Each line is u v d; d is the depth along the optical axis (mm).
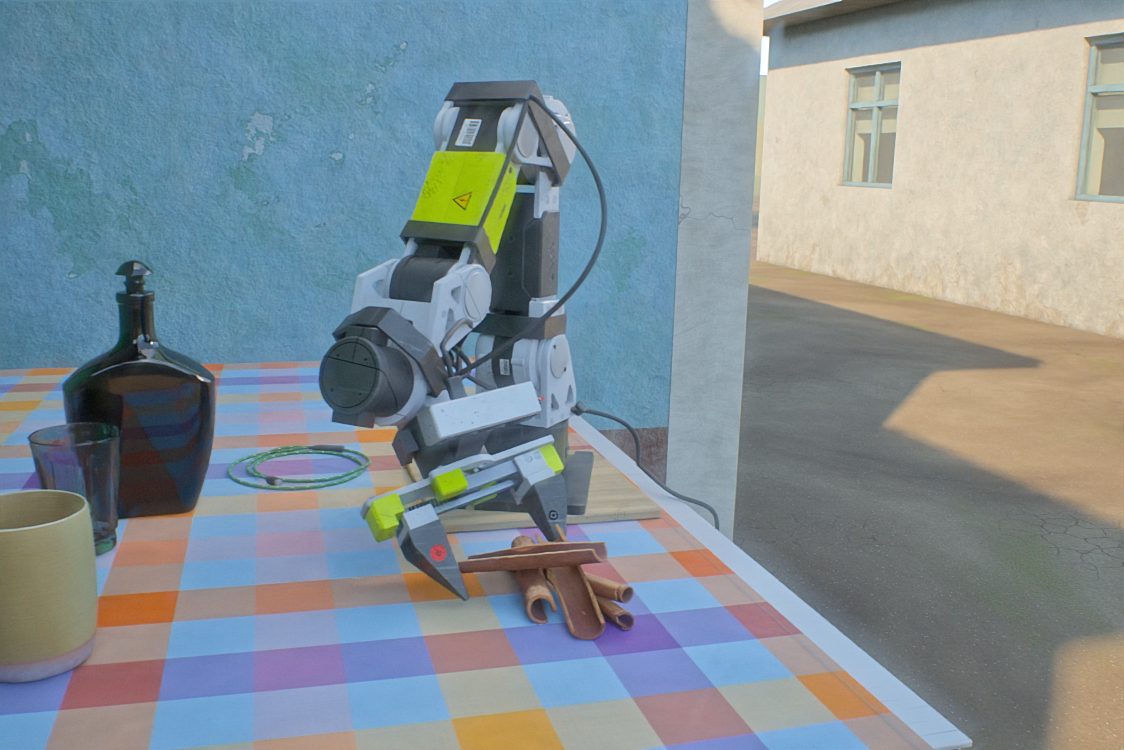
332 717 596
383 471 1074
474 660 671
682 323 2586
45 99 2077
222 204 2218
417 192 2335
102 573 790
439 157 867
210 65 2155
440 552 746
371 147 2286
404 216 2337
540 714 607
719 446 2685
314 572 807
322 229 2290
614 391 2572
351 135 2268
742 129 2529
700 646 699
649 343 2573
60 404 1317
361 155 2283
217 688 624
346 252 2316
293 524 911
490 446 975
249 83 2185
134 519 910
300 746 565
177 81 2143
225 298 2259
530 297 941
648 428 2619
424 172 2330
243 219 2237
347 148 2271
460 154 861
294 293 2300
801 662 679
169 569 803
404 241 851
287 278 2289
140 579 781
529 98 850
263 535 882
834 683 652
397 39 2255
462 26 2289
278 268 2279
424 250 842
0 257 2111
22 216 2108
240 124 2196
